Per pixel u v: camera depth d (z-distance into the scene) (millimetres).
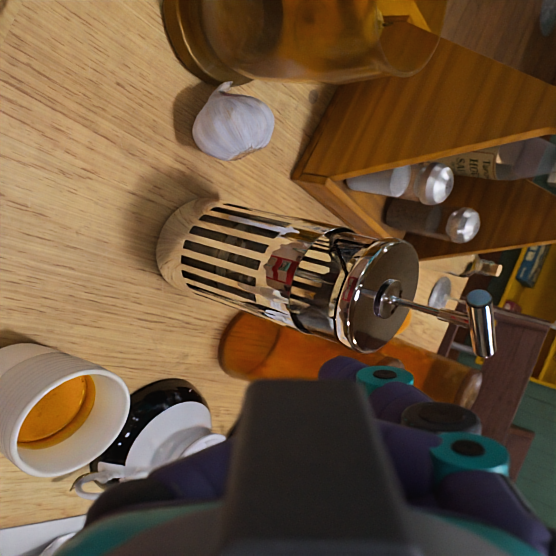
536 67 3054
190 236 341
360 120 432
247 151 337
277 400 61
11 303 296
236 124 322
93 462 371
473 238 584
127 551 60
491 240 574
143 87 317
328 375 165
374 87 437
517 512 82
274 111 408
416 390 145
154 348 388
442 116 398
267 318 325
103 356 355
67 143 293
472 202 599
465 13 2219
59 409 300
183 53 322
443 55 416
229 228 330
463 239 528
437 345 856
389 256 288
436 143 392
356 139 428
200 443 372
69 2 271
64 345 330
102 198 319
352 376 159
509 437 2803
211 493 89
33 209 289
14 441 250
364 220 493
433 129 398
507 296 2820
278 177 435
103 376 289
